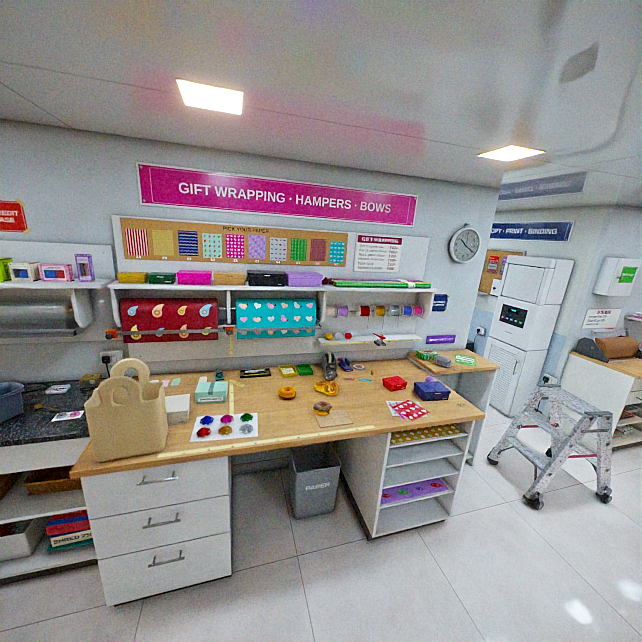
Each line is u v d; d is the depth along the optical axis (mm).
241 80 859
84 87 973
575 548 1882
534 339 3028
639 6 512
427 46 654
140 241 1626
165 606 1461
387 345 2300
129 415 1151
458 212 2159
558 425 2510
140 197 1583
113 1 583
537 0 514
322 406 1605
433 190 2054
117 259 1626
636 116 917
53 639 1321
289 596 1535
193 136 1426
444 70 741
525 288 3039
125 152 1516
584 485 2396
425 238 2123
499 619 1498
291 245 1863
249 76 833
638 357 2901
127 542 1295
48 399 1551
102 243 1602
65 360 1716
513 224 3497
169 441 1309
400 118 1052
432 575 1676
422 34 617
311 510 1956
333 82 835
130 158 1529
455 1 528
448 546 1842
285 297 1957
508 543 1886
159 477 1248
